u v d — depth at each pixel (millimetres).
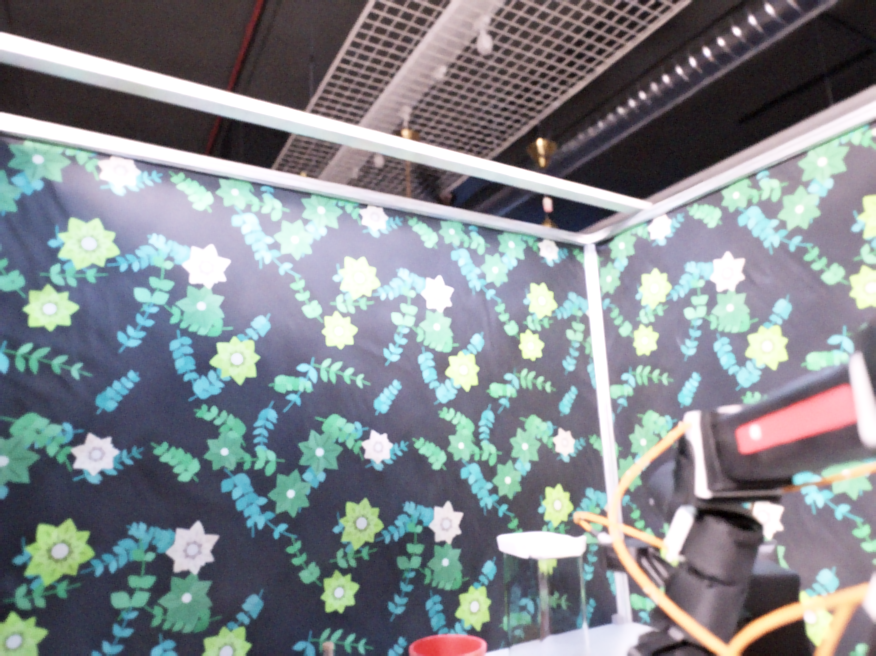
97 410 879
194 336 968
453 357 1210
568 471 1298
